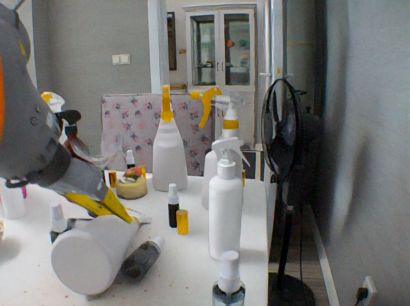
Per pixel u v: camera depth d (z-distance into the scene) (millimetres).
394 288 642
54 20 2388
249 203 644
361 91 1038
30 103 263
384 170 813
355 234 1037
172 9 3851
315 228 1750
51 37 2446
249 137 3729
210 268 433
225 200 415
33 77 2377
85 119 2598
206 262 448
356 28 1039
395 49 705
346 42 1198
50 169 320
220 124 3779
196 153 1093
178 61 4057
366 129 989
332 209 1428
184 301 367
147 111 1121
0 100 226
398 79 705
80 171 342
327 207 1538
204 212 613
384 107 818
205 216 596
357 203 1052
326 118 1659
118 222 440
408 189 645
